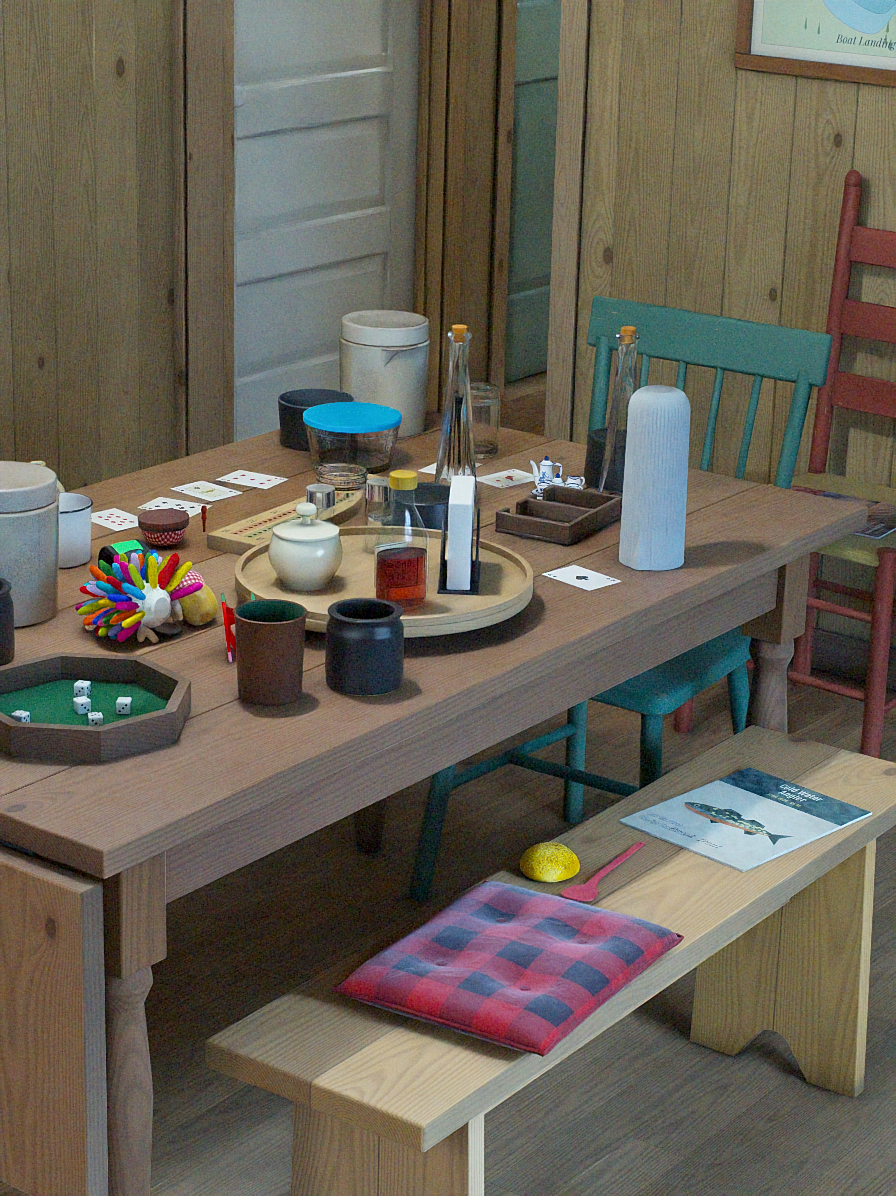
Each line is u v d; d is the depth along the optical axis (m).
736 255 5.223
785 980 3.690
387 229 6.903
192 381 6.224
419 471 3.930
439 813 4.204
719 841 3.388
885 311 4.956
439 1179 2.874
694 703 5.133
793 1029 3.703
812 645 5.221
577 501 3.756
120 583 3.158
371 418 3.904
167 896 2.795
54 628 3.219
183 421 6.241
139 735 2.842
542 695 3.320
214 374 6.283
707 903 3.219
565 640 3.228
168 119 6.014
